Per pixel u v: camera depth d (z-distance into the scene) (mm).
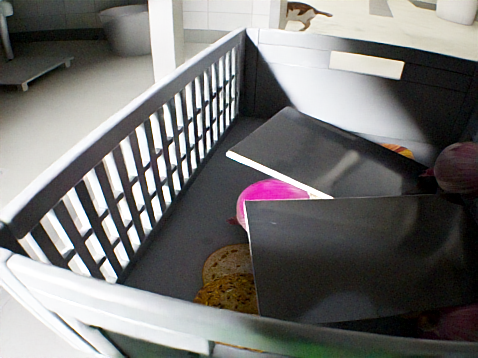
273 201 357
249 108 625
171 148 407
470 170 357
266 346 153
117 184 315
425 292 271
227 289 313
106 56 1641
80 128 1086
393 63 1647
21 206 201
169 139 388
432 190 418
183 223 432
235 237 416
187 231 422
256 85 588
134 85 1345
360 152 442
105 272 388
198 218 439
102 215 297
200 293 319
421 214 346
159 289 356
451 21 2920
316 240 317
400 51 483
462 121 537
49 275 162
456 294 268
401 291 272
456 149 374
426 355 132
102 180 283
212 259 363
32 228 214
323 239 318
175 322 155
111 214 309
